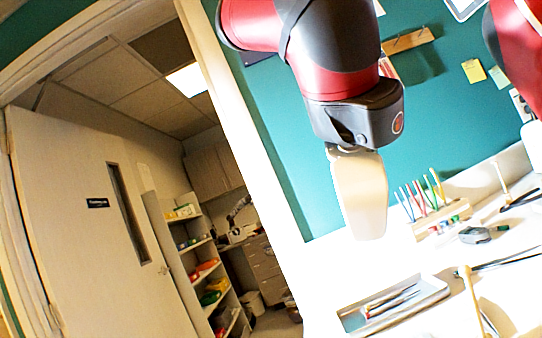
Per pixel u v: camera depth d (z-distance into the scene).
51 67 1.095
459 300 0.340
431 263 0.510
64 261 1.158
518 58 0.342
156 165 2.920
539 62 0.320
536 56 0.314
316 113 0.292
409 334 0.326
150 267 1.799
